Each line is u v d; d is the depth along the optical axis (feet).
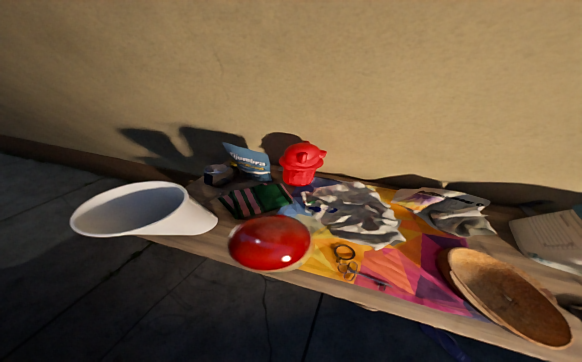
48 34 0.732
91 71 0.882
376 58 0.516
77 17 0.629
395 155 0.906
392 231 0.741
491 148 0.715
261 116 0.881
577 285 0.676
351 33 0.475
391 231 0.743
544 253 0.706
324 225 0.864
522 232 0.823
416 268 0.705
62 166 4.519
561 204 0.944
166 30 0.593
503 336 0.542
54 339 1.895
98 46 0.726
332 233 0.823
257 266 0.279
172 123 1.167
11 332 1.925
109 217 0.530
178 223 0.535
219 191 1.043
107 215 0.527
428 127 0.696
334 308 2.220
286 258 0.284
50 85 1.101
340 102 0.689
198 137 1.262
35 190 3.760
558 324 0.520
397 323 2.120
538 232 0.764
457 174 0.925
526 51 0.423
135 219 0.617
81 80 0.973
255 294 2.315
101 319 2.047
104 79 0.915
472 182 0.958
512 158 0.736
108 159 2.541
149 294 2.271
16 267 2.475
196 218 0.618
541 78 0.464
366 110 0.693
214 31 0.558
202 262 2.647
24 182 3.957
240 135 1.097
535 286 0.592
